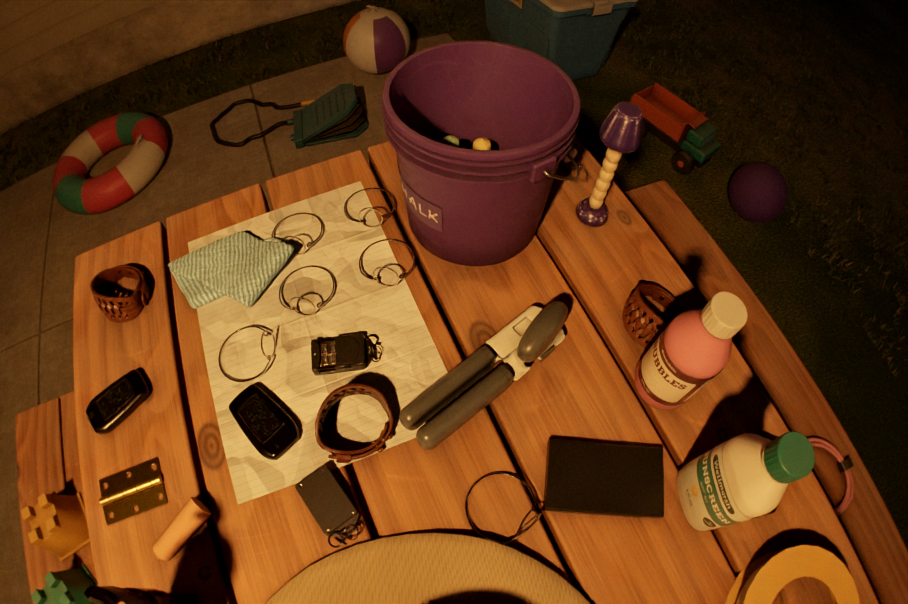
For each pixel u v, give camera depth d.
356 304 0.532
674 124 1.594
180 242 0.576
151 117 1.674
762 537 0.404
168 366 0.492
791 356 0.833
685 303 0.537
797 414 0.775
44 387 1.235
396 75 0.456
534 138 0.548
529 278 0.551
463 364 0.466
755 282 1.448
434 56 0.486
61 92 1.935
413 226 0.559
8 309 1.372
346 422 0.466
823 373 1.284
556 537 0.419
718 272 0.928
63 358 1.286
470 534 0.416
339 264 0.558
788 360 0.829
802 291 1.434
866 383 1.263
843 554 0.387
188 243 0.575
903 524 1.031
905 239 1.583
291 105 1.827
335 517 0.409
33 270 1.455
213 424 0.461
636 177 1.663
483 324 0.521
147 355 0.497
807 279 1.459
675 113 1.709
